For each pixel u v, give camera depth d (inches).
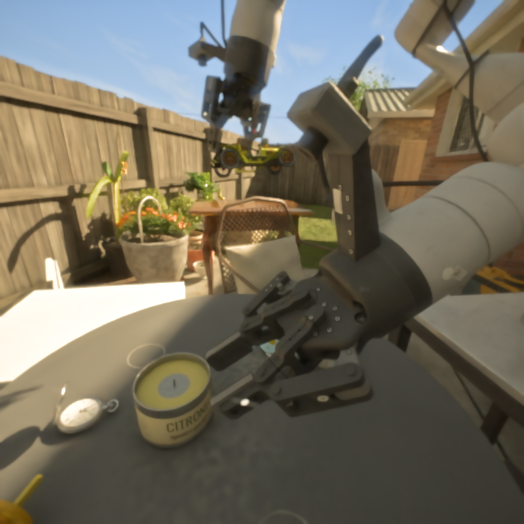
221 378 15.44
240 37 14.60
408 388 15.15
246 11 14.13
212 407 7.08
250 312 9.24
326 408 6.27
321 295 8.08
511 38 90.57
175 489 10.13
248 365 16.50
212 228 58.63
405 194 260.01
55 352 17.09
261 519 9.35
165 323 20.53
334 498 10.01
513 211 6.62
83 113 80.58
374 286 6.60
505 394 14.98
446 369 54.50
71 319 25.47
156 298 29.88
